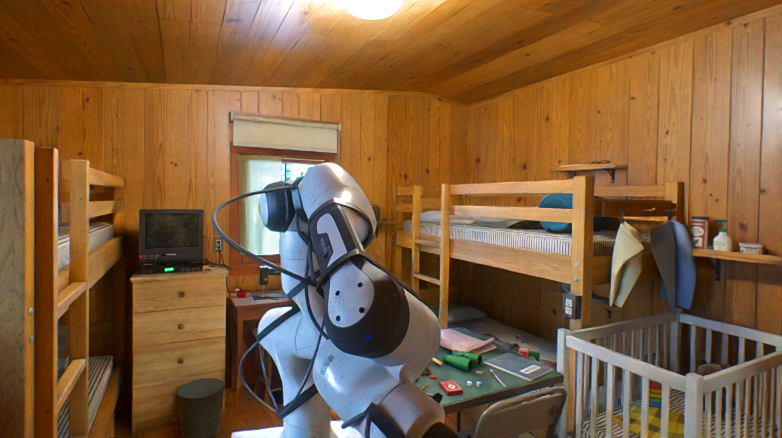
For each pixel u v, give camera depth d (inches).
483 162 154.99
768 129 79.50
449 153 160.01
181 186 117.22
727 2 79.19
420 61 113.08
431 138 155.92
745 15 82.66
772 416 65.76
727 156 85.47
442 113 157.97
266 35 85.00
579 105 117.55
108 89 108.70
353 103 140.91
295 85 128.37
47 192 42.70
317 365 21.18
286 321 36.78
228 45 88.97
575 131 118.69
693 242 86.01
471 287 160.95
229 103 122.58
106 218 109.17
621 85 106.28
